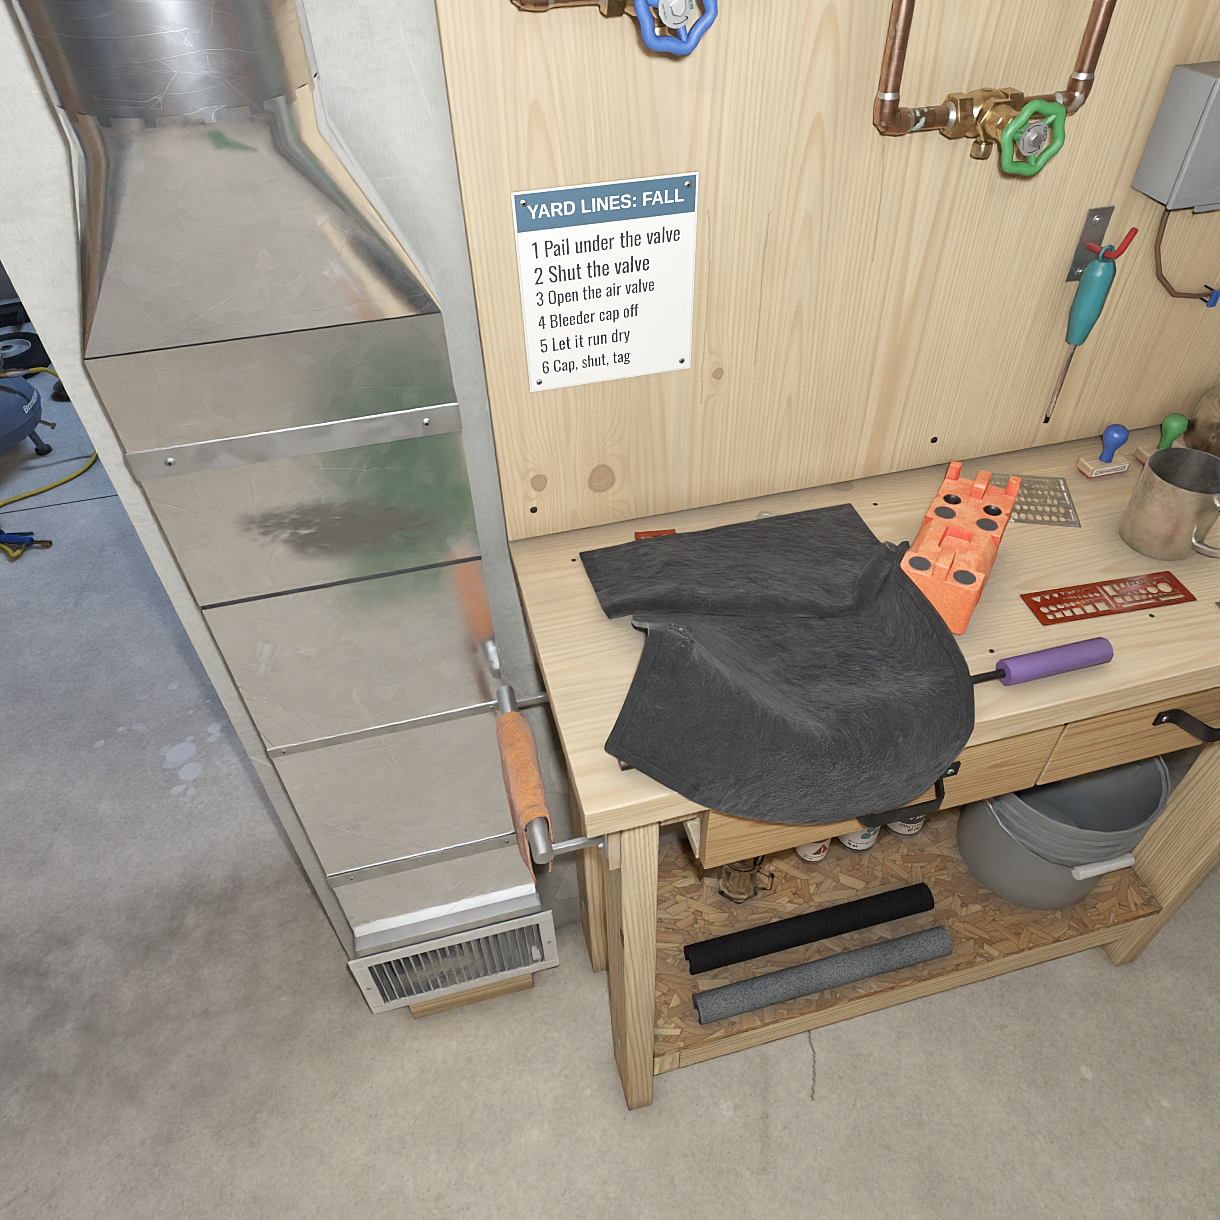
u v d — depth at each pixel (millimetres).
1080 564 893
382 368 694
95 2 447
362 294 639
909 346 894
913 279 843
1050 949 1345
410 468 760
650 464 909
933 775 766
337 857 1104
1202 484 895
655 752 705
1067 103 717
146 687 1988
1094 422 1033
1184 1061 1383
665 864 1422
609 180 711
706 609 830
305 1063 1406
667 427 884
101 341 620
